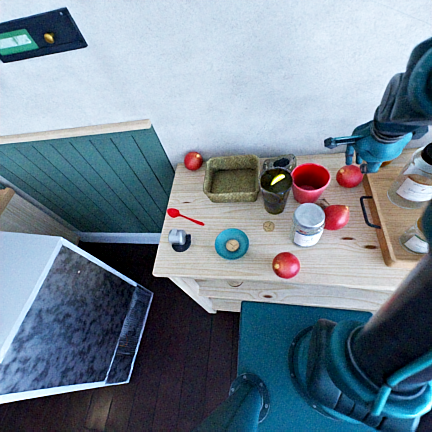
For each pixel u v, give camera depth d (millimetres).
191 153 899
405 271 612
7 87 784
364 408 307
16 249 867
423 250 592
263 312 629
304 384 457
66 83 744
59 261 850
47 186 1262
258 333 607
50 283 820
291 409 520
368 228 687
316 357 372
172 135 874
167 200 1241
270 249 718
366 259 646
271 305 634
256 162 832
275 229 748
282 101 710
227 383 1231
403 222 667
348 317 583
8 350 702
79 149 982
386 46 565
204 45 606
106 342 1118
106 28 600
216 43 598
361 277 626
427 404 276
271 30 562
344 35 555
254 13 539
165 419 1212
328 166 825
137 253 1748
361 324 341
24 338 745
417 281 194
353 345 309
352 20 531
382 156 490
